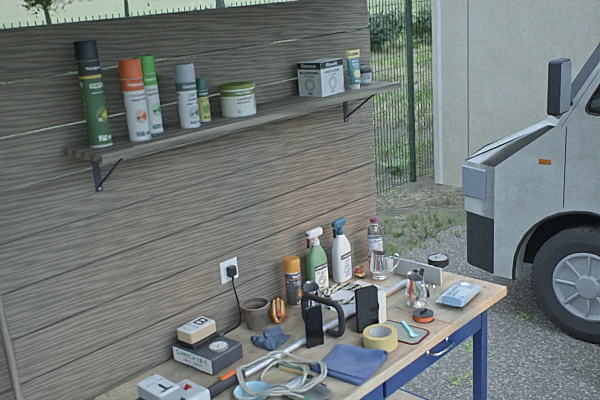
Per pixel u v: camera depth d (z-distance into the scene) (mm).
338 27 2884
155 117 2190
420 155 8252
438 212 6542
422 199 6968
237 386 2281
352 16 2936
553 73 3545
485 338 2912
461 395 3651
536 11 6253
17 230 2030
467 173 4333
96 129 2036
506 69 6594
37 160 2041
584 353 3953
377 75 15937
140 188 2311
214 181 2535
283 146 2761
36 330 2131
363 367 2296
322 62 2627
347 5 2903
